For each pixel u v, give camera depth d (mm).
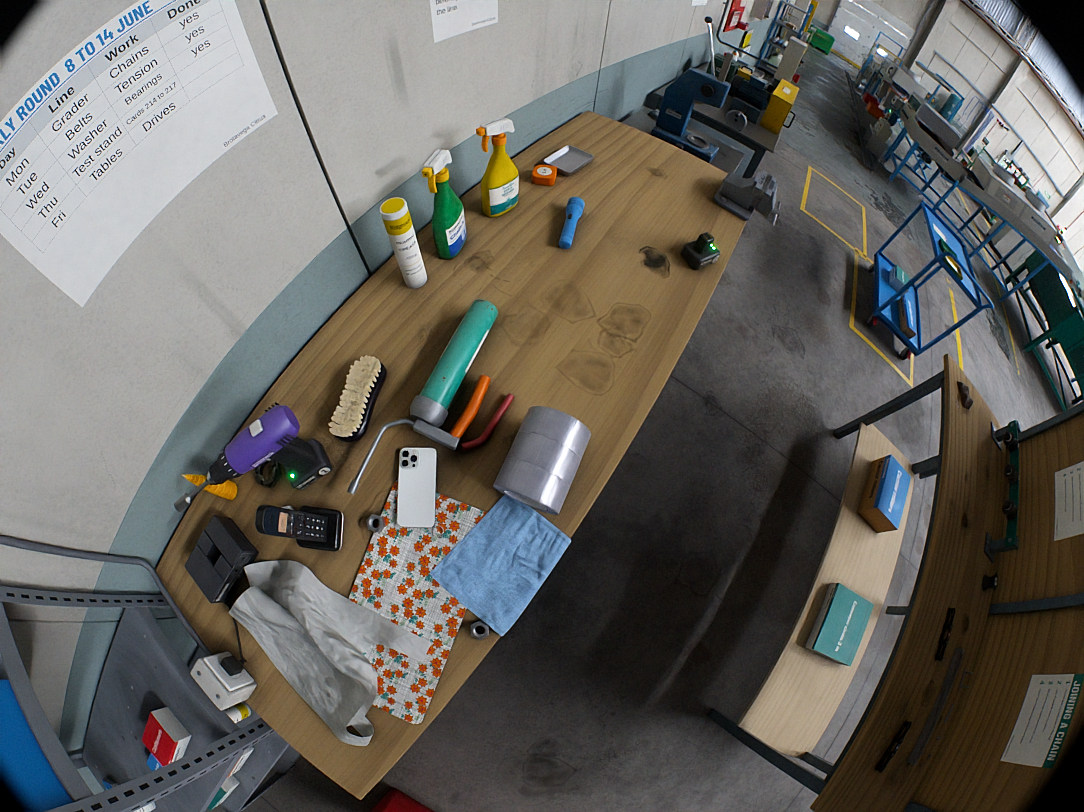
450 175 879
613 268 869
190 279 449
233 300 558
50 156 123
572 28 771
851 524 1303
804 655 1117
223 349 592
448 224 764
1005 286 2266
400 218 636
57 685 261
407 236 686
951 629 571
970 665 504
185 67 218
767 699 1062
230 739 427
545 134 1098
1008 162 3933
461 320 808
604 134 1090
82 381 322
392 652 580
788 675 1092
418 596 618
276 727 499
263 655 554
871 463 1398
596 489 695
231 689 449
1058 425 480
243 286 562
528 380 764
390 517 664
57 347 258
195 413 592
